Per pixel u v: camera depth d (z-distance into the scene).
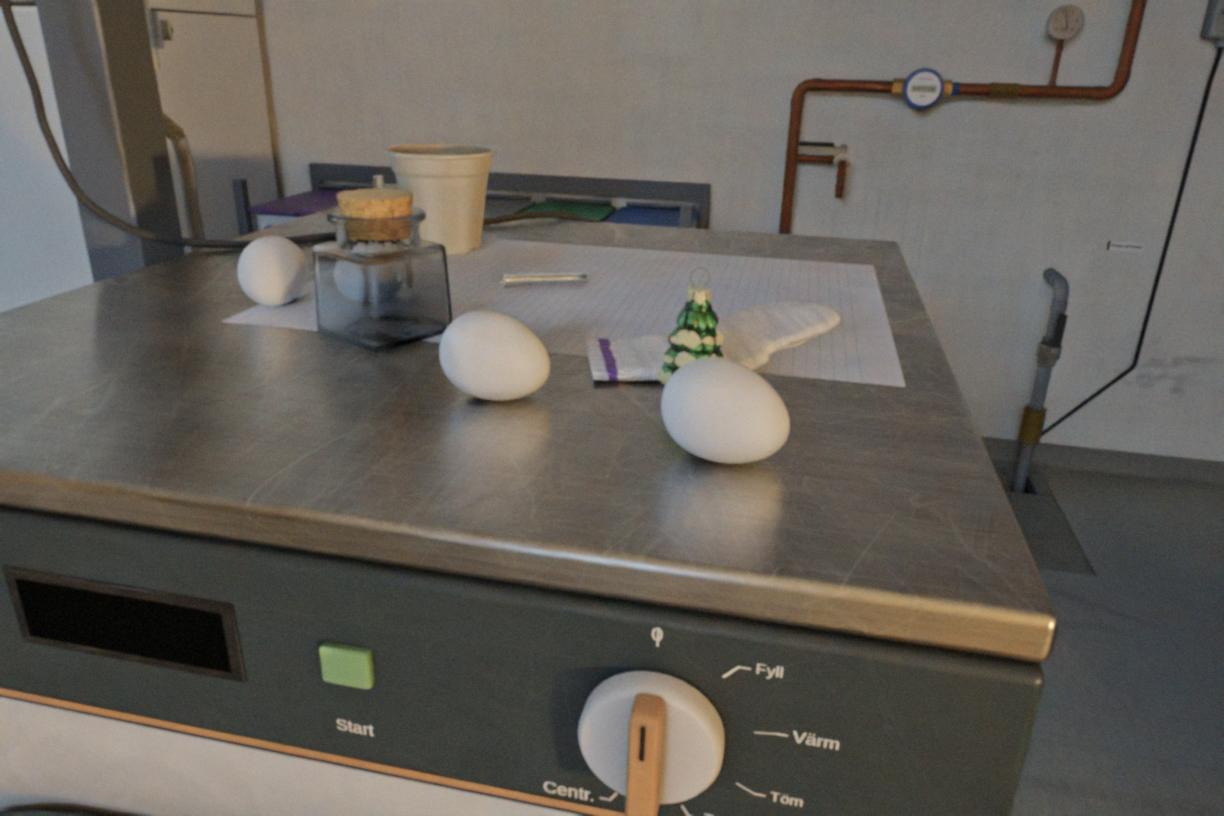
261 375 0.464
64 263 2.017
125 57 0.740
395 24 2.292
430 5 2.254
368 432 0.399
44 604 0.373
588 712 0.315
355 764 0.367
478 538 0.318
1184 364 2.165
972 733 0.295
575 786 0.344
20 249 2.030
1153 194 2.044
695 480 0.361
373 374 0.469
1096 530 2.011
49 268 2.032
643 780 0.302
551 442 0.393
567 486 0.354
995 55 2.012
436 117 2.358
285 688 0.361
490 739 0.345
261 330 0.536
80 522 0.358
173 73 2.036
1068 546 1.944
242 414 0.415
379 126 2.403
